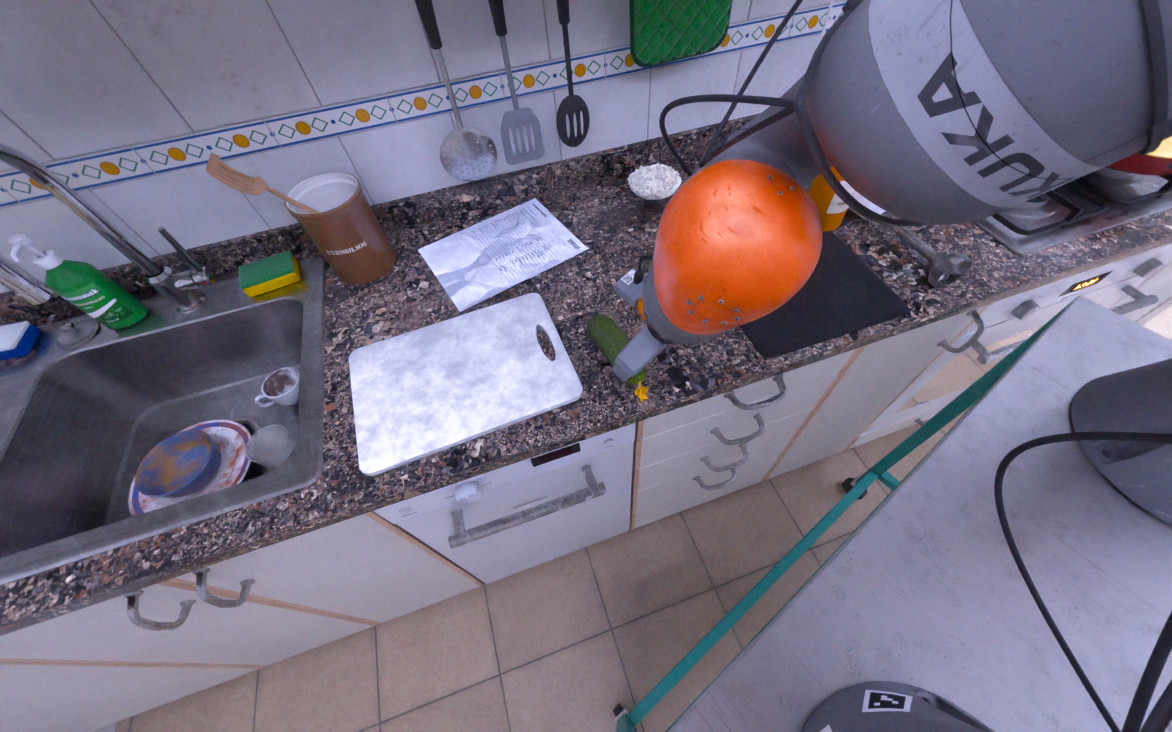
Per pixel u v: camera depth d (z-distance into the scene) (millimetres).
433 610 1337
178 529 602
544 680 1225
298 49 681
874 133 214
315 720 1200
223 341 872
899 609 494
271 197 830
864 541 536
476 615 1324
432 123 822
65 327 792
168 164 738
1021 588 500
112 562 582
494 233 924
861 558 526
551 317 785
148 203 773
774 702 454
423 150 853
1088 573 505
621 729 837
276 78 699
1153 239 819
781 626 491
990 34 170
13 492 679
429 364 726
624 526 1274
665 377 702
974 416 621
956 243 839
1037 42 163
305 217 728
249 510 613
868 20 212
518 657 1258
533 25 756
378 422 669
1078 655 463
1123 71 159
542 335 763
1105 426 567
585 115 835
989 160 195
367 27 687
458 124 778
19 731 954
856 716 408
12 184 693
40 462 726
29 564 582
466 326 769
